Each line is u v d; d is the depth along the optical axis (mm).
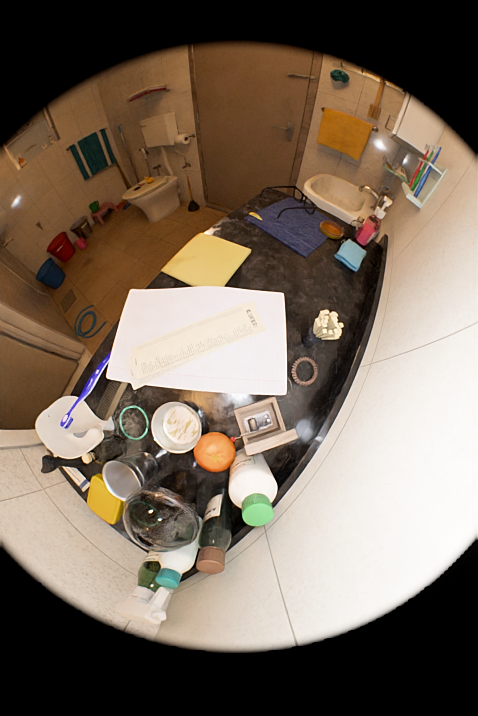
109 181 1371
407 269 220
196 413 273
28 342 636
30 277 1025
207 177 1220
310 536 105
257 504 121
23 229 766
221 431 281
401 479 76
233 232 406
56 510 133
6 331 453
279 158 788
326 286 362
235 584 88
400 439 105
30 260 1093
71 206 1183
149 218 1517
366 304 328
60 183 814
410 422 105
